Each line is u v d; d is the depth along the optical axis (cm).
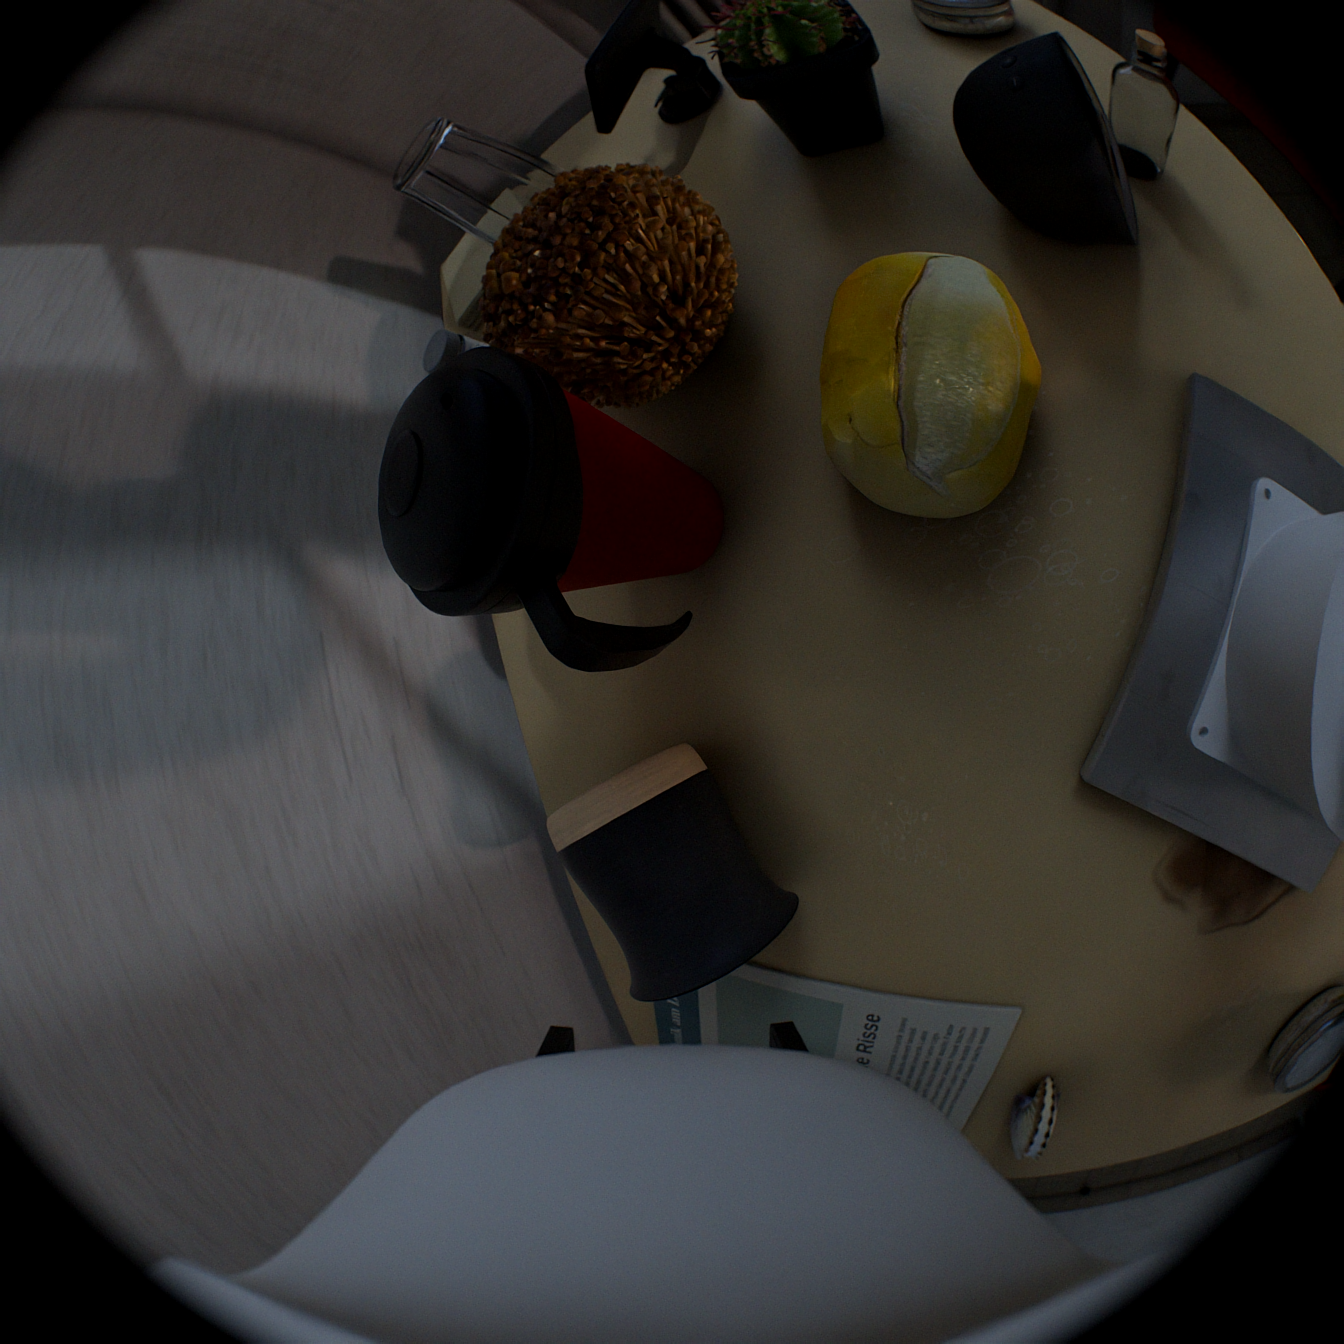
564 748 35.9
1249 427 8.1
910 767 21.3
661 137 25.0
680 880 20.2
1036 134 7.0
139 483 19.6
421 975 27.9
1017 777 18.0
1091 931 14.9
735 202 22.9
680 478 21.2
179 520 22.4
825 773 24.1
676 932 19.3
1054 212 10.0
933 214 16.3
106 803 14.5
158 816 17.4
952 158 14.4
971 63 10.3
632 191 14.9
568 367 20.5
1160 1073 9.1
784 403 23.4
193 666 22.0
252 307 27.8
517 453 12.6
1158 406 11.9
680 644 28.8
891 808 22.0
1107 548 14.8
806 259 21.2
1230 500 9.6
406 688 35.7
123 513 18.5
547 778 37.6
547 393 13.1
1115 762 14.1
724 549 26.5
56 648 13.4
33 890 7.8
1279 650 6.5
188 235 20.2
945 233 16.3
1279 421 6.6
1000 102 7.0
